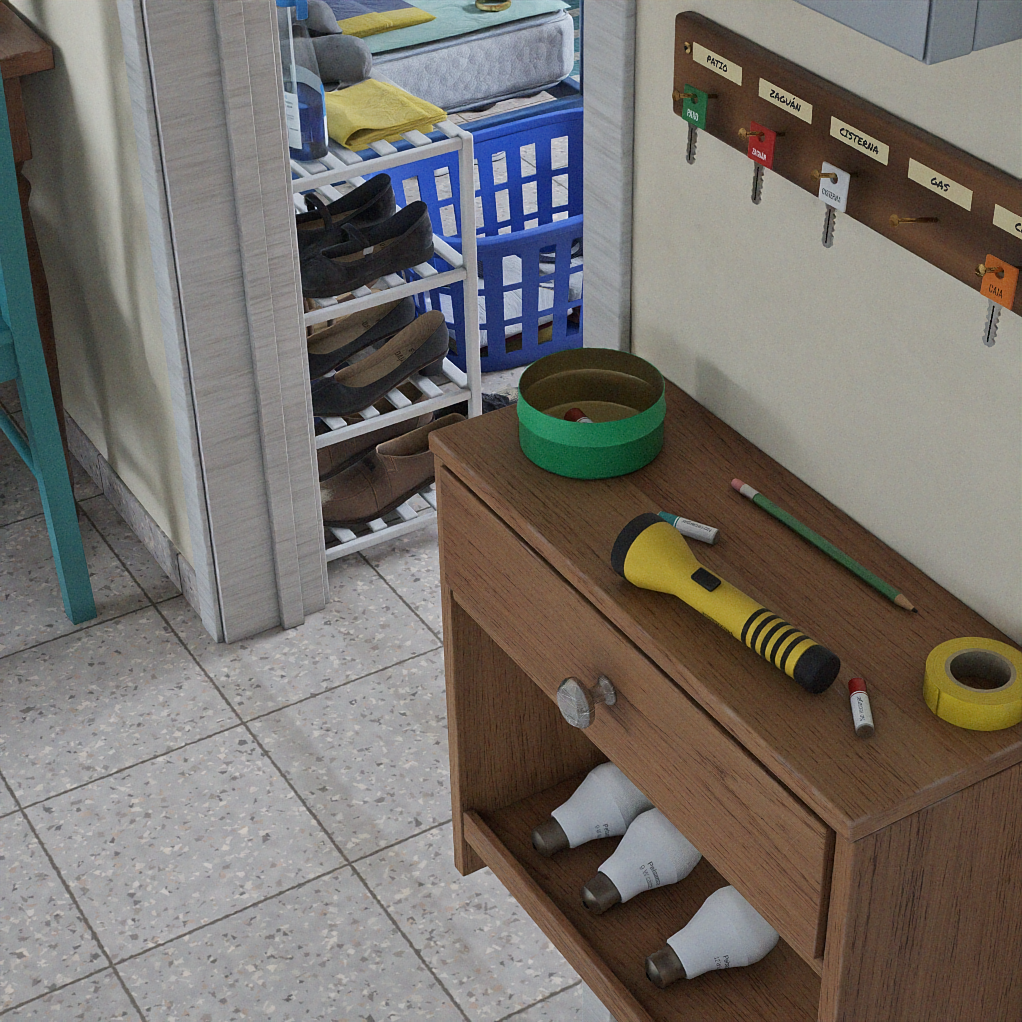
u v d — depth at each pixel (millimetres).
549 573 1292
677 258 1389
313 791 2452
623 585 1244
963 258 1103
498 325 3213
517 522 1313
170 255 2362
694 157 1331
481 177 3450
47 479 2621
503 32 3441
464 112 4159
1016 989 1257
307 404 2577
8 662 2672
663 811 1272
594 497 1325
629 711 1253
